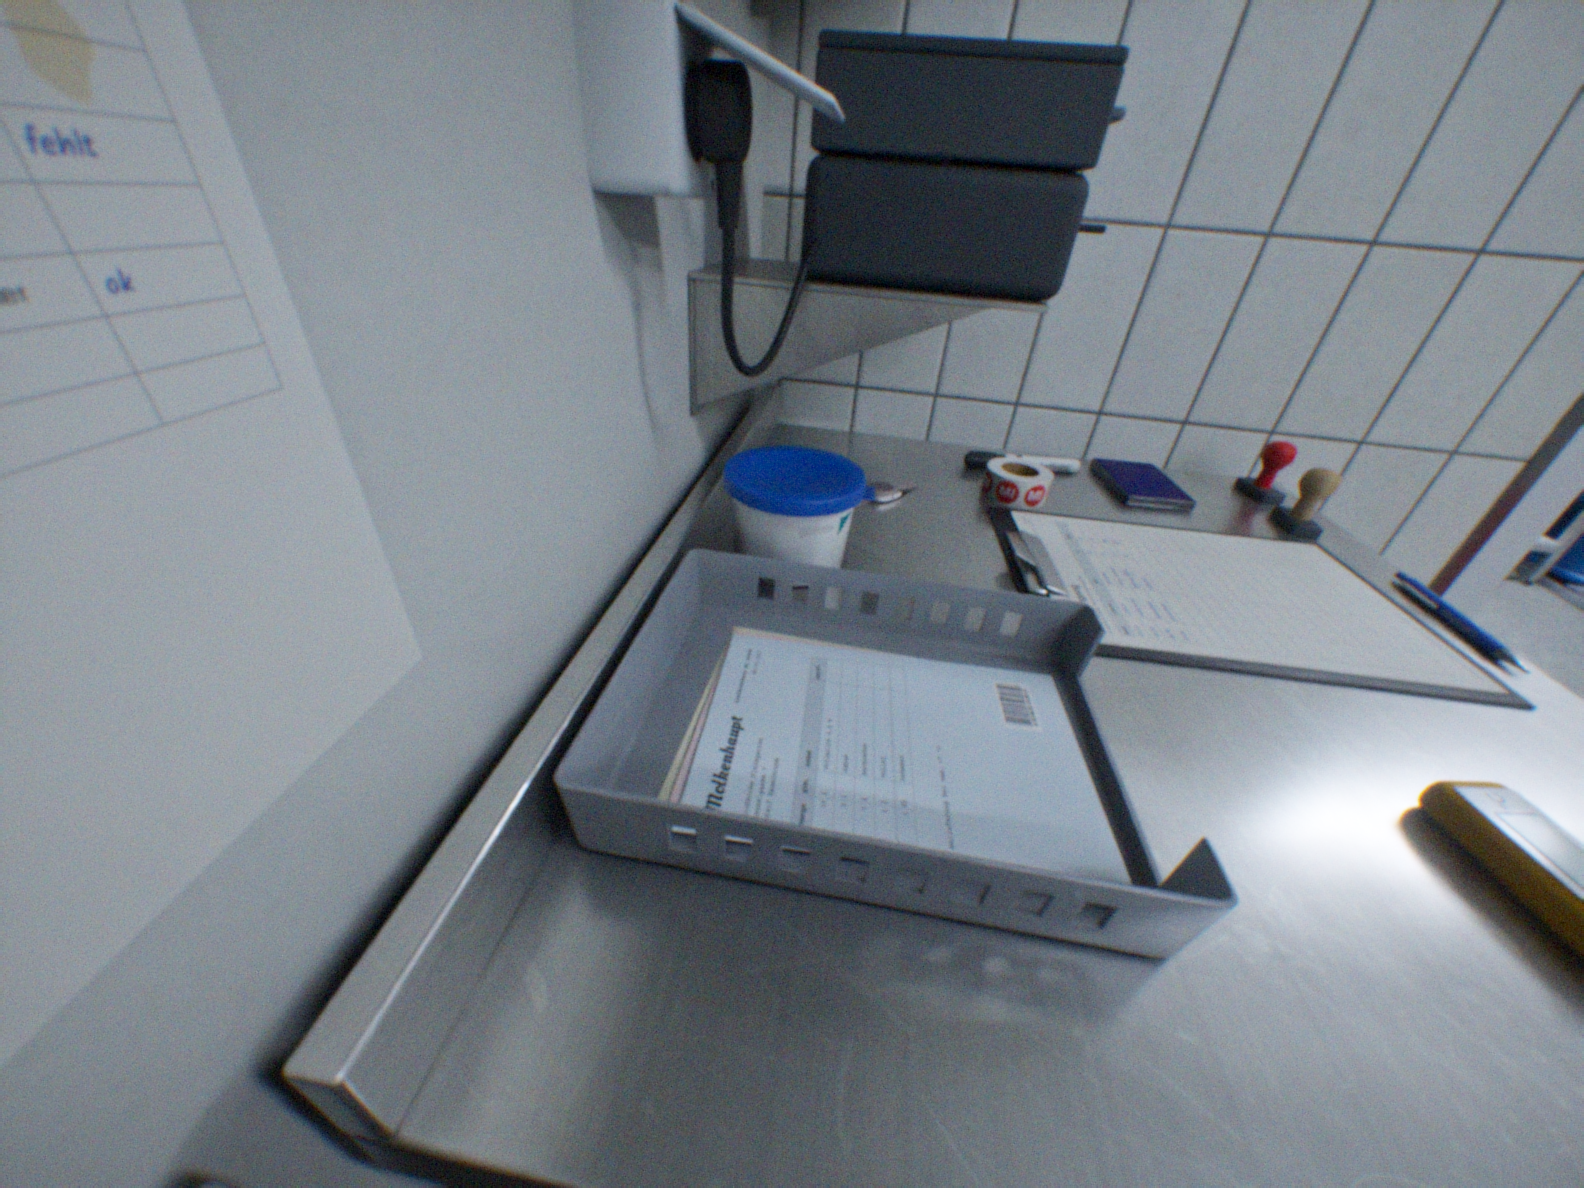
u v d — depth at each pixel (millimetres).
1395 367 676
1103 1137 196
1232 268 650
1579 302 620
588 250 301
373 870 212
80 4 106
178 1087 153
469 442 230
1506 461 709
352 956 207
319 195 156
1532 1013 238
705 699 347
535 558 292
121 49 113
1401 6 529
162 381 127
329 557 174
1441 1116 208
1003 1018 224
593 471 343
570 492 319
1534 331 639
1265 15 545
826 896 258
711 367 494
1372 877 284
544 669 318
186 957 150
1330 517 775
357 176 167
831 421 809
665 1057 206
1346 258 630
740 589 413
